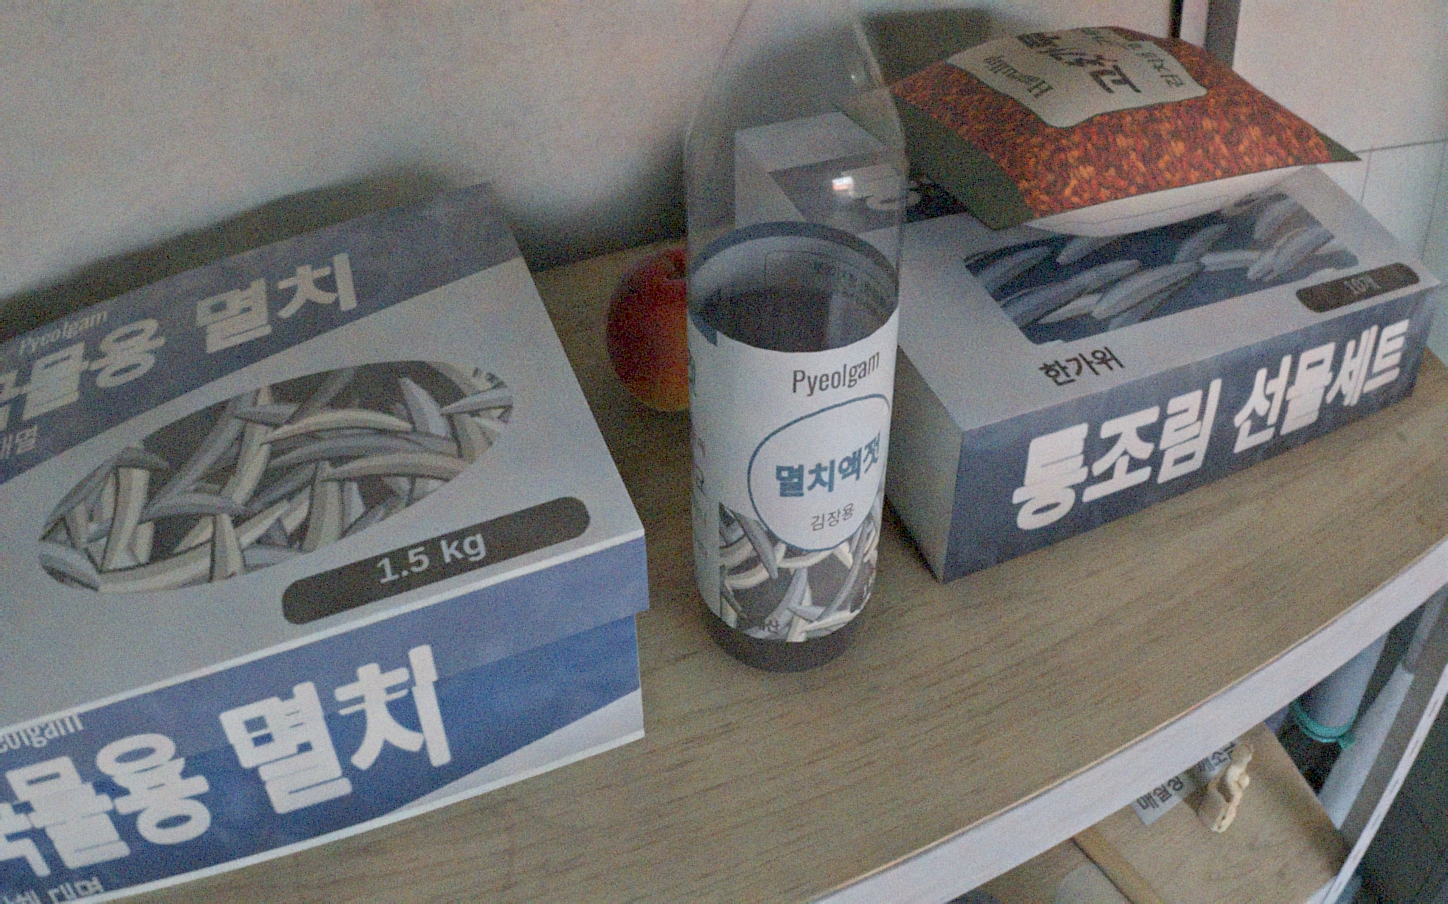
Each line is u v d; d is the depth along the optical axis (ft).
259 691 1.153
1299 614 1.572
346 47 1.920
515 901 1.288
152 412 1.423
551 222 2.283
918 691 1.509
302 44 1.881
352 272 1.655
